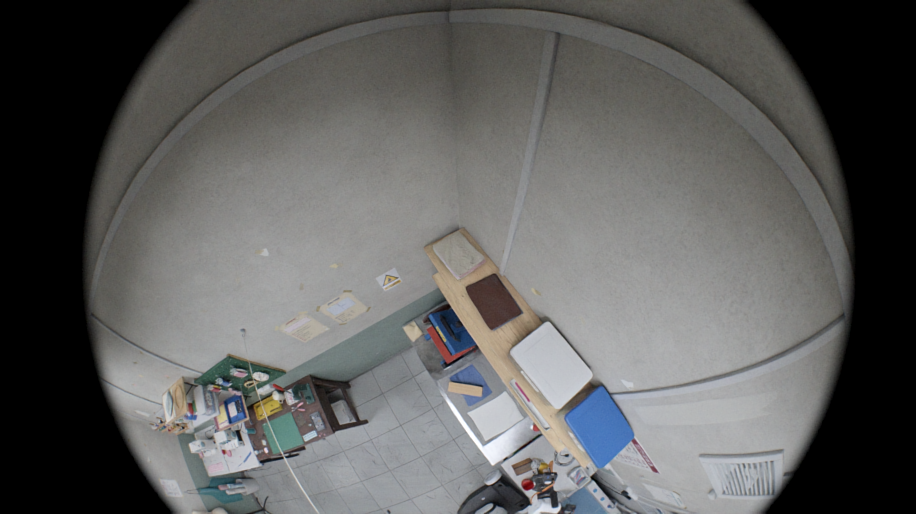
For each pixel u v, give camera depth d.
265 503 1.031
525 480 1.122
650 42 0.141
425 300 1.723
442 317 1.380
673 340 0.370
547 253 0.679
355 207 0.775
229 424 0.861
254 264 0.631
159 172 0.177
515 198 0.681
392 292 1.368
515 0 0.249
